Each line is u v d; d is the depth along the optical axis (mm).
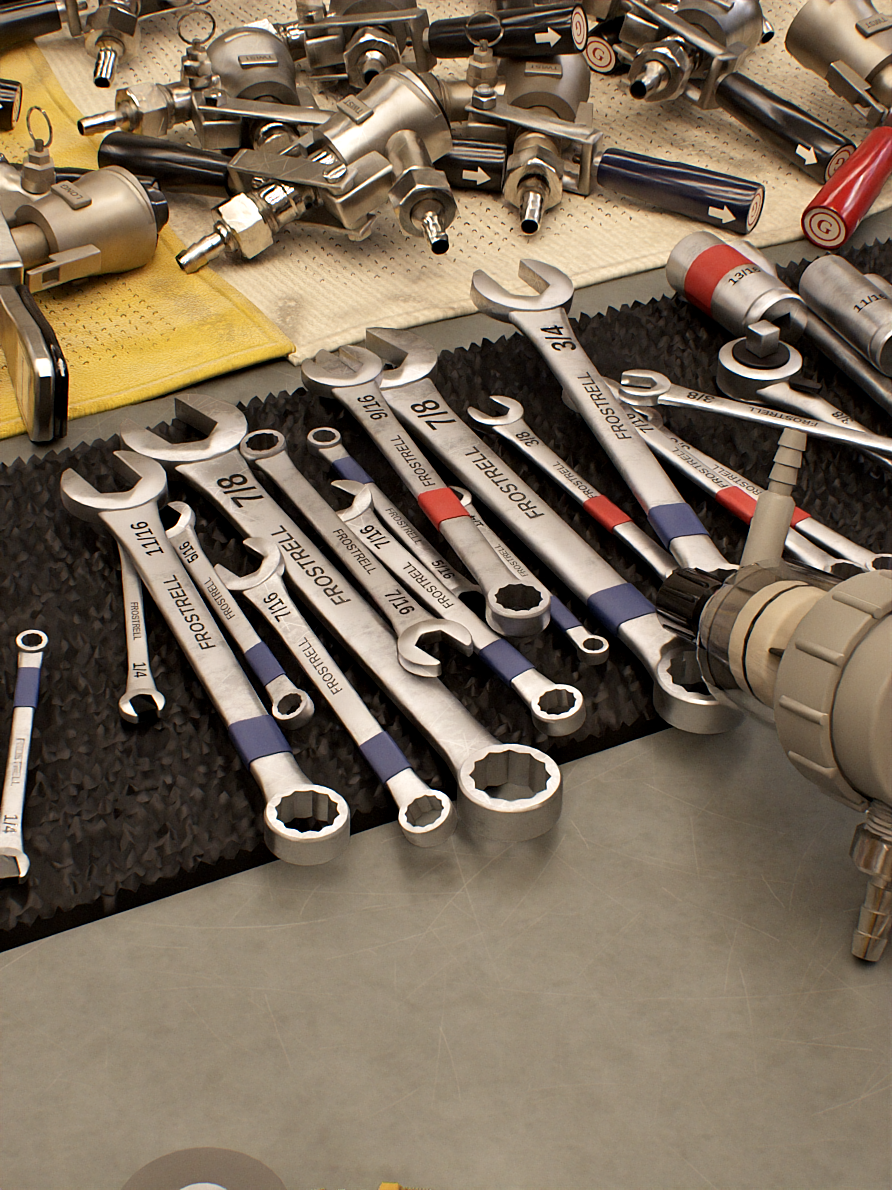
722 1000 728
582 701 807
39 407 949
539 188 1108
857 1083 702
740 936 750
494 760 790
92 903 750
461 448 936
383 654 834
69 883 757
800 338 1034
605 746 821
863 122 1213
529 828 771
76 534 909
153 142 1118
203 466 924
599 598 858
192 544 882
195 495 932
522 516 899
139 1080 698
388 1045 711
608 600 856
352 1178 671
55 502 926
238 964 737
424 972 735
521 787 805
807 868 775
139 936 745
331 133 1072
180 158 1106
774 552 801
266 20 1228
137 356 1016
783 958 743
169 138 1183
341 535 884
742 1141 684
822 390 999
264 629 862
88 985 728
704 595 815
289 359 1020
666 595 828
